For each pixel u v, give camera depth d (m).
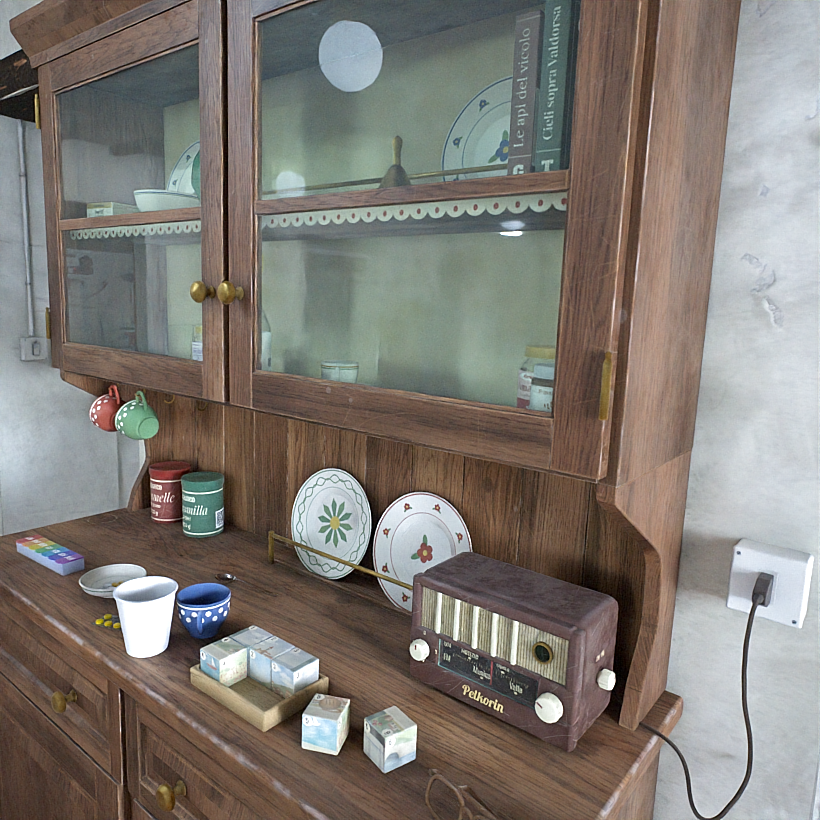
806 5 0.752
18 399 2.456
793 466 0.807
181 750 0.864
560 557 0.996
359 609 1.131
